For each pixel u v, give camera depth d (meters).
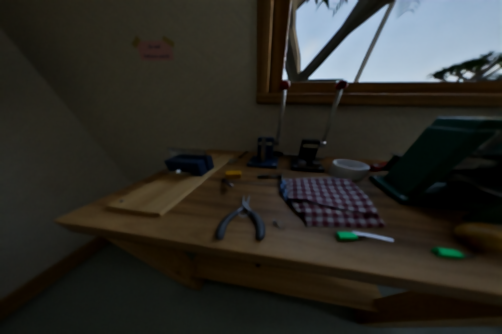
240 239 0.205
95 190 0.799
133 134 0.699
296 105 0.496
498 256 0.188
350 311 0.609
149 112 0.605
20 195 0.566
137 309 0.600
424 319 0.346
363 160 0.569
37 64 0.544
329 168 0.478
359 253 0.188
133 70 0.504
